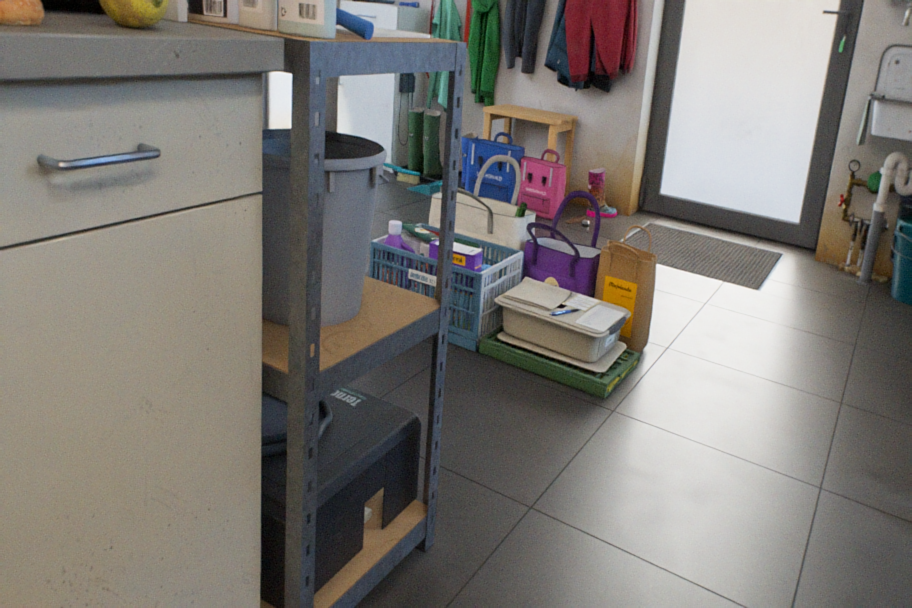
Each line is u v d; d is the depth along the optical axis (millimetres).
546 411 2357
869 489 2136
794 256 4256
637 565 1742
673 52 4606
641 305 2746
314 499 1308
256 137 1136
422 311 1543
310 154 1141
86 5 1280
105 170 933
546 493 1962
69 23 947
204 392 1139
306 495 1287
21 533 927
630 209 4748
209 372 1140
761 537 1885
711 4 4464
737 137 4517
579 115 4787
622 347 2700
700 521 1918
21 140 841
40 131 857
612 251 2903
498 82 5040
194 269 1080
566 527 1842
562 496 1957
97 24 979
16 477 908
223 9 1254
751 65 4409
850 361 2959
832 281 3893
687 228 4598
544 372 2567
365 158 1358
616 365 2610
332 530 1456
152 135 981
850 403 2622
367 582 1518
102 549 1033
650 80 4626
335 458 1503
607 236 4262
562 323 2537
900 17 3830
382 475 1588
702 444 2270
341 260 1397
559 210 3050
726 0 4418
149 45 908
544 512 1888
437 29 4998
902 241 3645
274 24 1215
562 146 4883
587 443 2207
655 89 4711
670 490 2030
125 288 988
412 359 2599
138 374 1030
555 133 4528
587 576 1692
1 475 892
